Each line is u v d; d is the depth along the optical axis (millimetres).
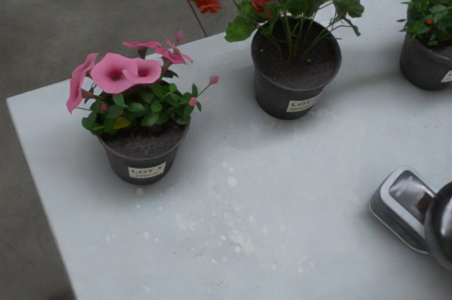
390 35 1173
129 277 957
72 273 953
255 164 1048
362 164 1063
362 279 983
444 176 1066
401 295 978
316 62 1028
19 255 1817
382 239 1012
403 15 1195
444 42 1064
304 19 1047
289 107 1040
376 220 1024
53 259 1821
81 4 2180
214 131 1066
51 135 1041
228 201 1018
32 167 1016
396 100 1118
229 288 962
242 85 1106
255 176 1039
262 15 985
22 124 1045
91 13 2168
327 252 997
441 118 1110
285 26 1054
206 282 963
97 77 902
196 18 2193
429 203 981
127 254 971
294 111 1053
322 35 1049
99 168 1024
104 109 911
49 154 1027
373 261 996
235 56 1129
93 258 965
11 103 1058
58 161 1023
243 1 988
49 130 1044
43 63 2076
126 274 959
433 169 1069
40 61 2078
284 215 1016
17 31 2117
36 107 1059
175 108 944
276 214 1016
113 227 986
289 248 995
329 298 968
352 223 1019
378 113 1105
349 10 970
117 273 958
